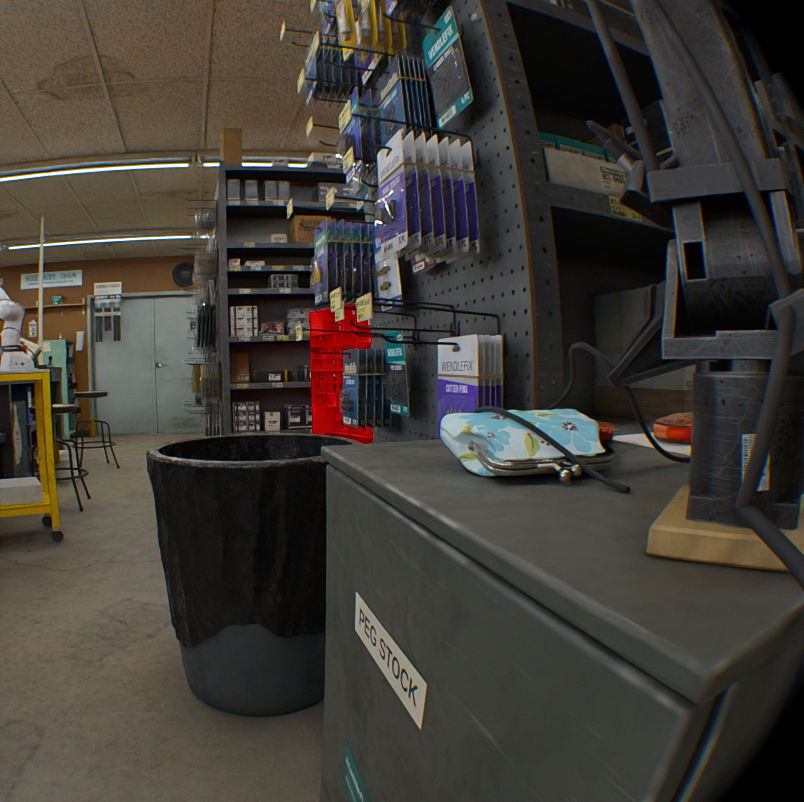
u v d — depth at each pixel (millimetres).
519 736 172
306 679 1287
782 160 234
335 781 472
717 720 92
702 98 144
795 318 122
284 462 1188
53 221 5620
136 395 8109
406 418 983
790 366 128
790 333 117
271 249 3462
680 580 140
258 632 1238
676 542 157
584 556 181
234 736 1180
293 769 1039
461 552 247
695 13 141
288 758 1083
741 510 128
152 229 6355
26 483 2839
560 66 740
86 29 2175
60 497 3920
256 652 1245
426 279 862
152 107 3183
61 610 1929
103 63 2548
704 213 169
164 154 3966
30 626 1762
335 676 486
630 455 375
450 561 253
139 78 2777
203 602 1266
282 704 1271
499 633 200
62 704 1281
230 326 3323
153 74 2745
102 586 2207
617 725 117
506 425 352
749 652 87
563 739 143
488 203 638
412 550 304
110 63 2558
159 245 7257
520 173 560
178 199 5254
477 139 639
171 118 3377
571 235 805
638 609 129
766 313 147
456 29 566
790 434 128
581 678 141
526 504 268
